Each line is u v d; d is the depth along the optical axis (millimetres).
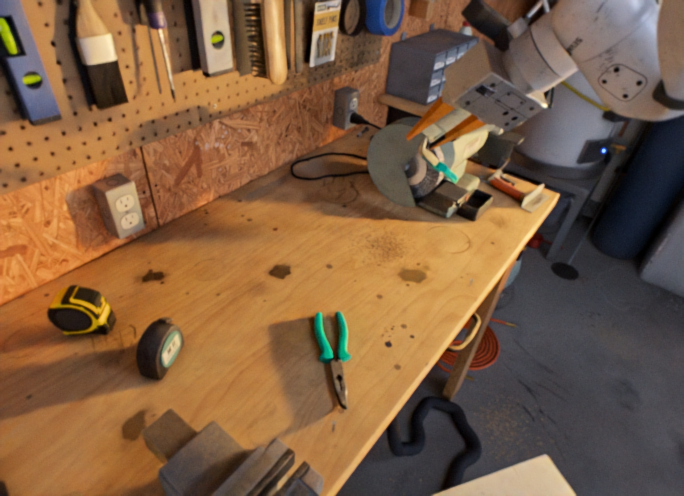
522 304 2105
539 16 2366
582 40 409
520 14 2123
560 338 1953
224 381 662
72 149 707
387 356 716
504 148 1091
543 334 1965
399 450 1362
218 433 505
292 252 905
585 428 1620
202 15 733
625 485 1468
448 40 1411
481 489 592
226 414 621
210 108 886
